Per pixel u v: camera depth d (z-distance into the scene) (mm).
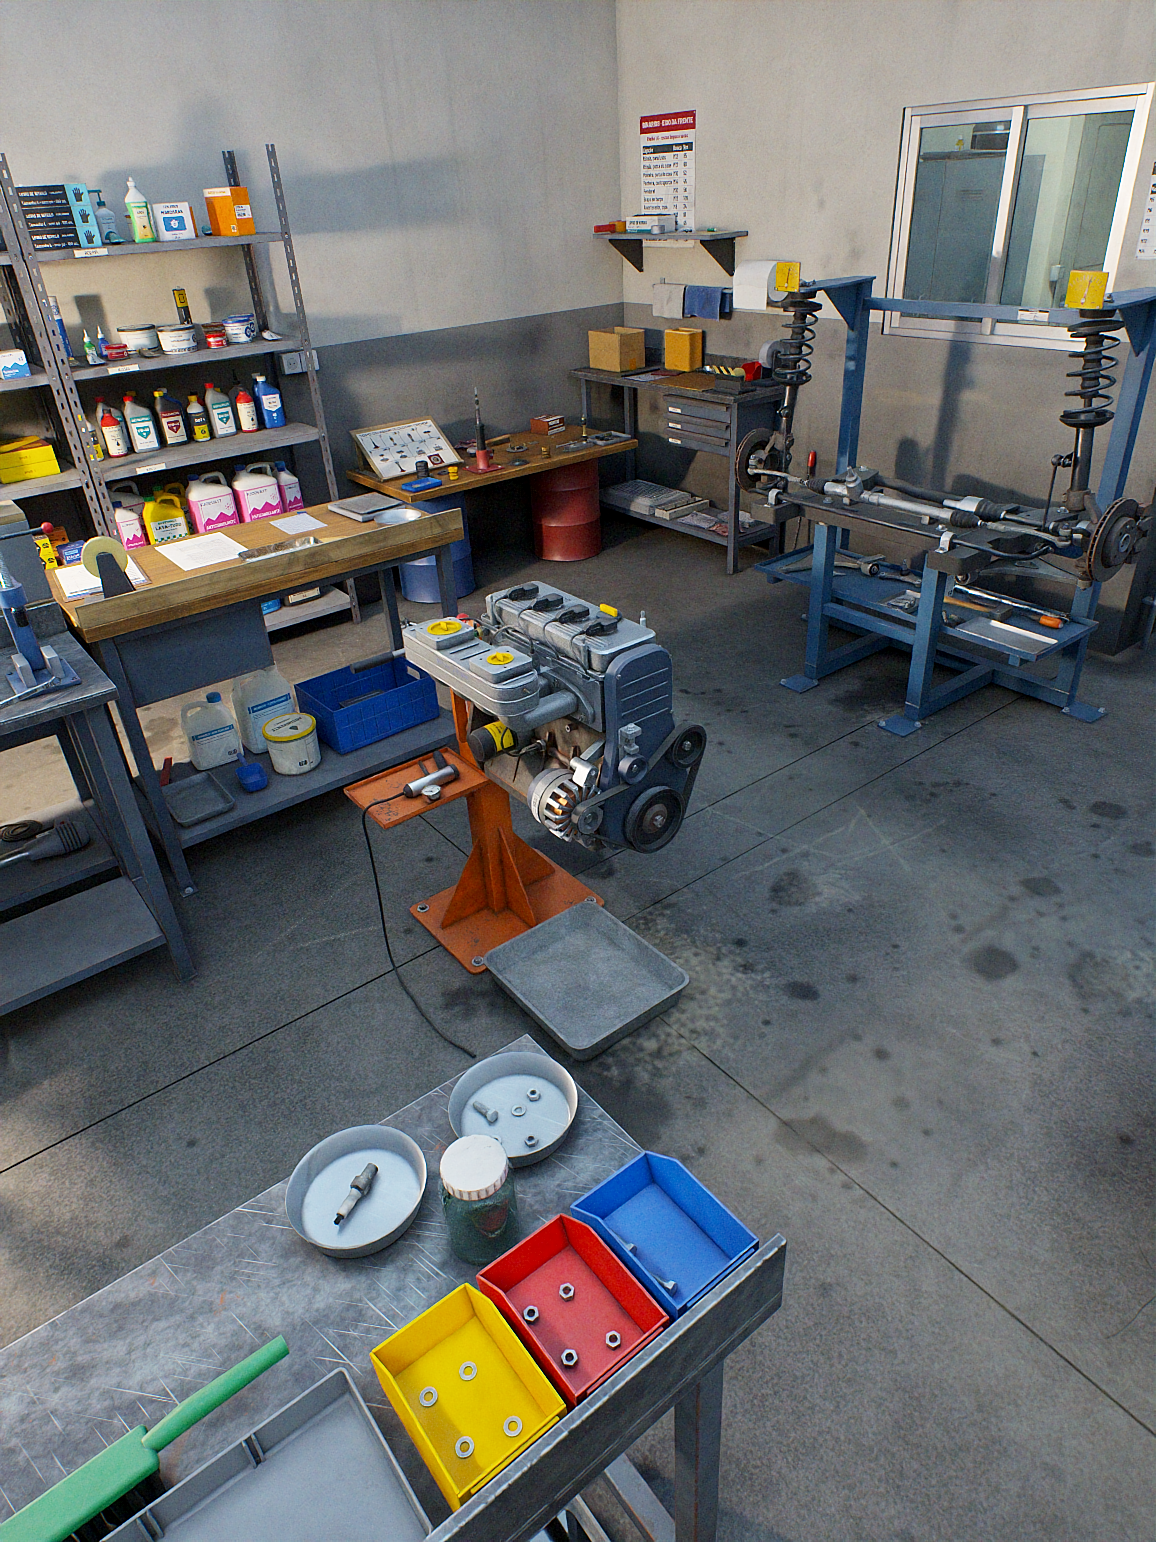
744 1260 910
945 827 3087
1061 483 3970
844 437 4040
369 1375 908
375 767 3276
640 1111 2214
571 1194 1058
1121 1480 1554
